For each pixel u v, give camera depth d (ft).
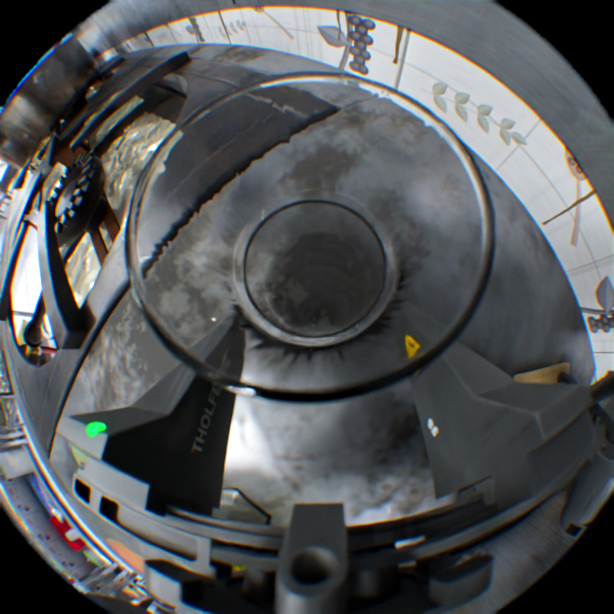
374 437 0.414
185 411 0.195
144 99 1.309
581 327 0.371
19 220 0.691
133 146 1.185
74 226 0.718
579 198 0.239
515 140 0.335
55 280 0.433
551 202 0.358
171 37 0.693
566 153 0.193
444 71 0.325
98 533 0.417
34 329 0.905
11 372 0.556
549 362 0.382
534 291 0.408
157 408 0.178
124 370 0.470
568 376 0.262
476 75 0.256
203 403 0.226
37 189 1.191
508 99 0.241
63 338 0.406
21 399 0.526
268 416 0.435
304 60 0.542
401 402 0.417
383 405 0.420
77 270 1.105
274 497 0.414
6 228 0.777
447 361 0.191
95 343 0.486
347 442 0.418
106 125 1.307
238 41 0.640
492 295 0.420
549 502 0.227
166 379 0.213
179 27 0.548
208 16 0.430
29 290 3.042
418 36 0.253
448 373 0.188
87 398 0.475
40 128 0.500
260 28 0.496
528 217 0.425
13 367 0.542
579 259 0.348
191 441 0.197
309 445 0.423
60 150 0.854
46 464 0.478
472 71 0.253
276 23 0.439
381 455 0.408
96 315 0.483
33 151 0.627
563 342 0.380
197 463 0.199
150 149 1.146
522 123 0.266
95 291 0.491
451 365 0.185
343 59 0.522
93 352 0.485
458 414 0.171
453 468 0.170
